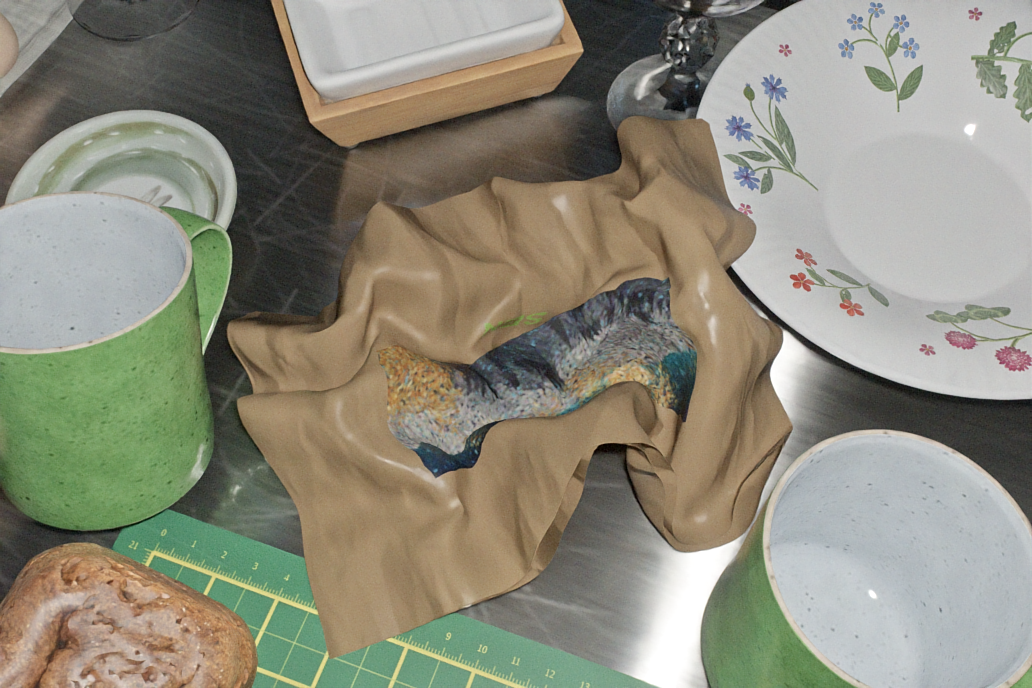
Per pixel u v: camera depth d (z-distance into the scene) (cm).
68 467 38.1
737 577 35.3
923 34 50.4
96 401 36.3
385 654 40.3
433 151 51.8
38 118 53.0
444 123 52.6
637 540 42.6
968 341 42.6
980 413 45.0
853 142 50.6
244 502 43.5
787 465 44.0
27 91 53.9
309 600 41.3
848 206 49.1
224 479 44.0
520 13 51.4
